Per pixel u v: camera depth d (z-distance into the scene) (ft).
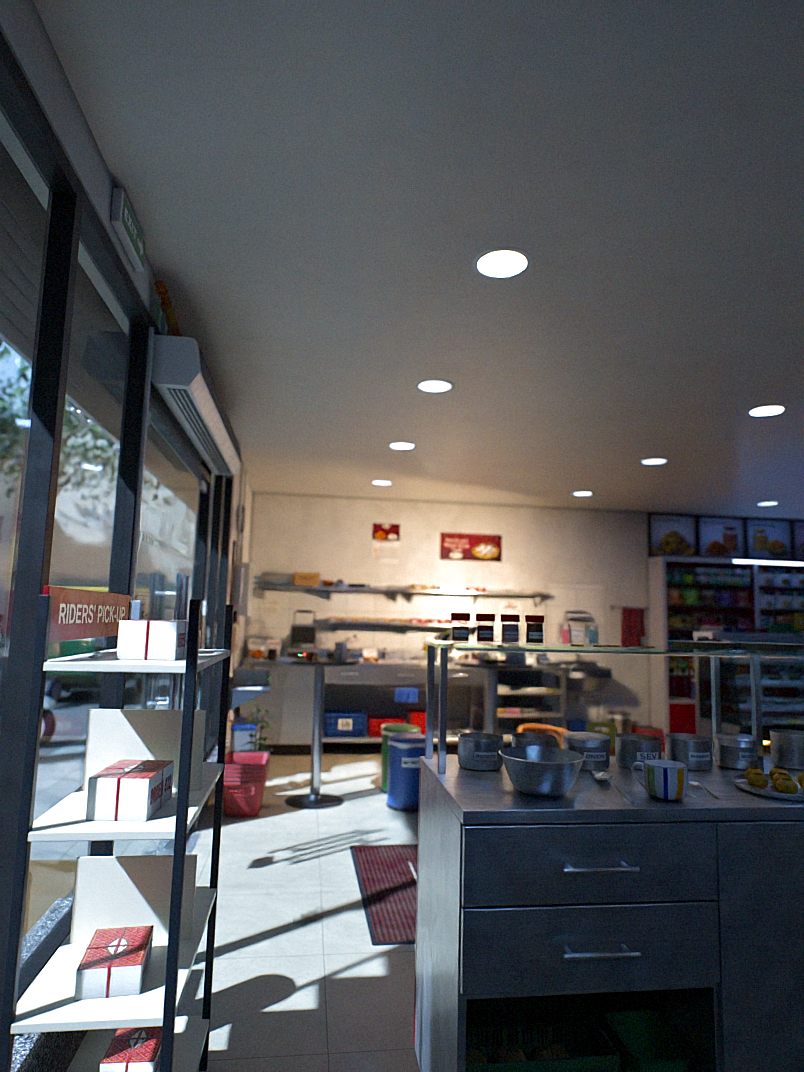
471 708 23.443
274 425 15.236
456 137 5.997
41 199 6.153
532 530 24.672
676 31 4.868
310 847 12.540
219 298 9.178
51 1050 5.762
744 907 4.977
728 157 6.157
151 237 7.730
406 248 7.814
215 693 17.079
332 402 13.492
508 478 20.183
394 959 8.500
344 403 13.534
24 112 4.857
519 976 4.700
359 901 10.210
